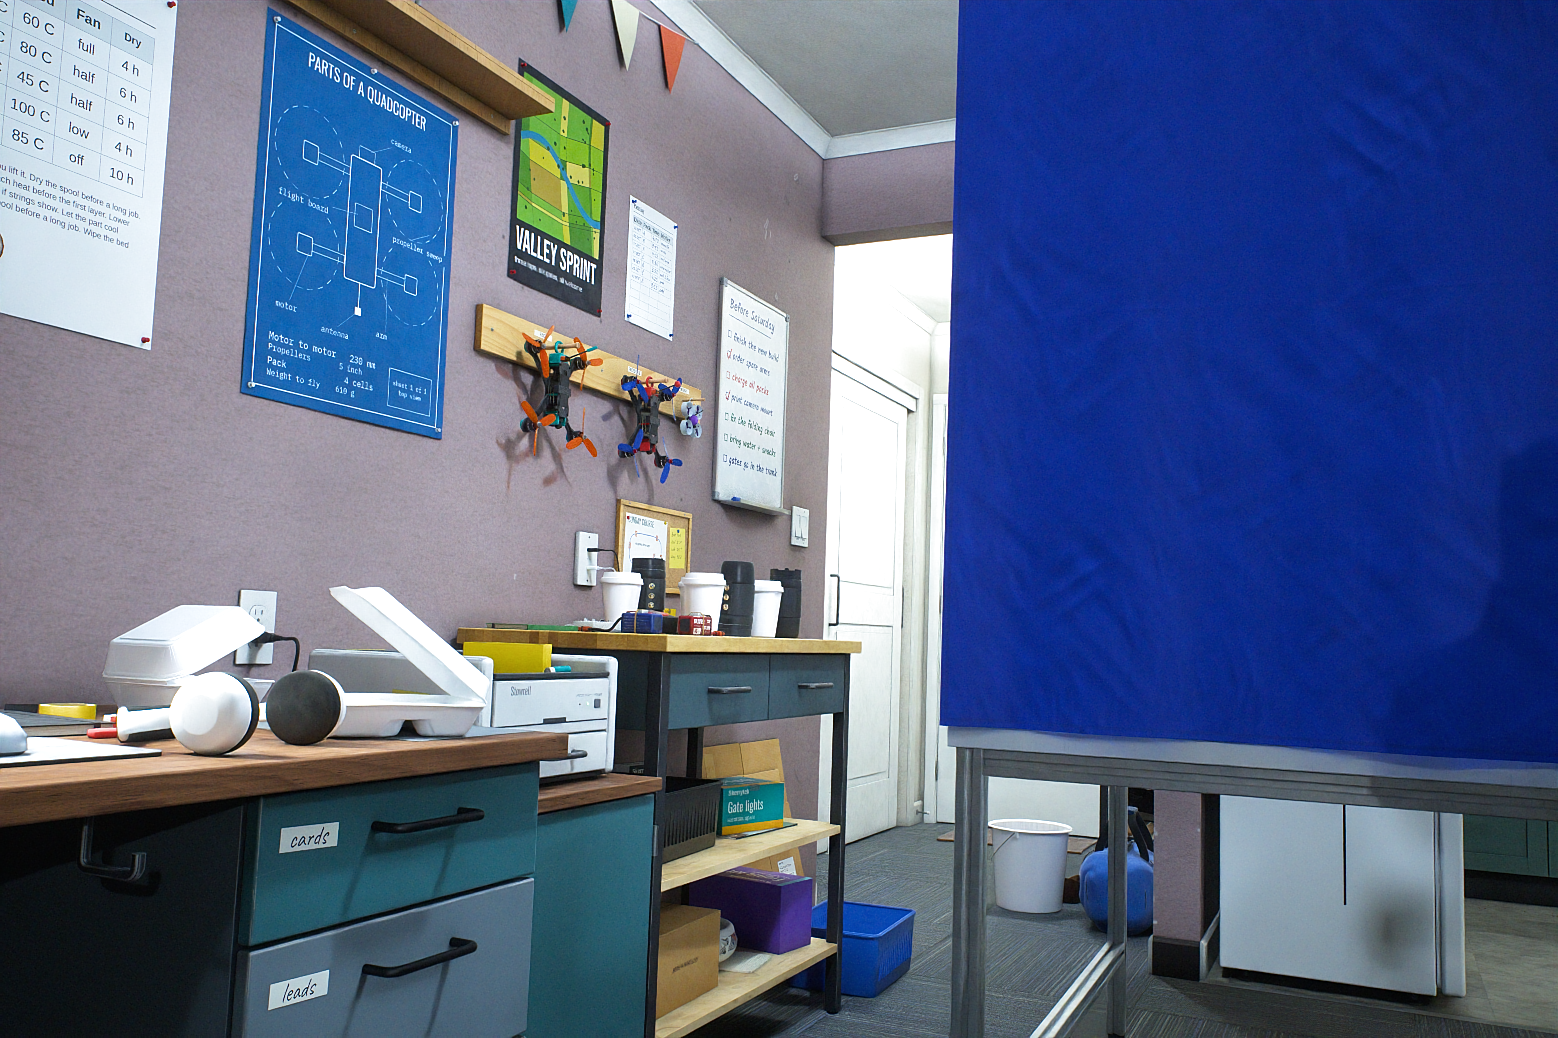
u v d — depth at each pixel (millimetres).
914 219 3851
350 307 2139
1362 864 3189
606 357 2824
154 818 1162
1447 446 1441
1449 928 3095
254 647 1946
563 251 2706
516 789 1441
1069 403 1638
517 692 1849
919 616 6053
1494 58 1463
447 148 2369
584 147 2780
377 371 2194
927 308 5934
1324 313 1524
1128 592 1576
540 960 1813
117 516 1743
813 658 2785
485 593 2463
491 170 2489
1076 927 3872
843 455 5234
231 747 1114
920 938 3656
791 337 3775
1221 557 1553
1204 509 1565
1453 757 1409
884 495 5672
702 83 3281
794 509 3772
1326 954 3205
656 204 3064
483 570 2458
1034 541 1647
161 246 1809
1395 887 3153
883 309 5632
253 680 1661
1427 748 1419
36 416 1639
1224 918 3316
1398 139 1498
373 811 1235
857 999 3015
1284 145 1567
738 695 2454
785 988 3088
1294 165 1558
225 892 1115
